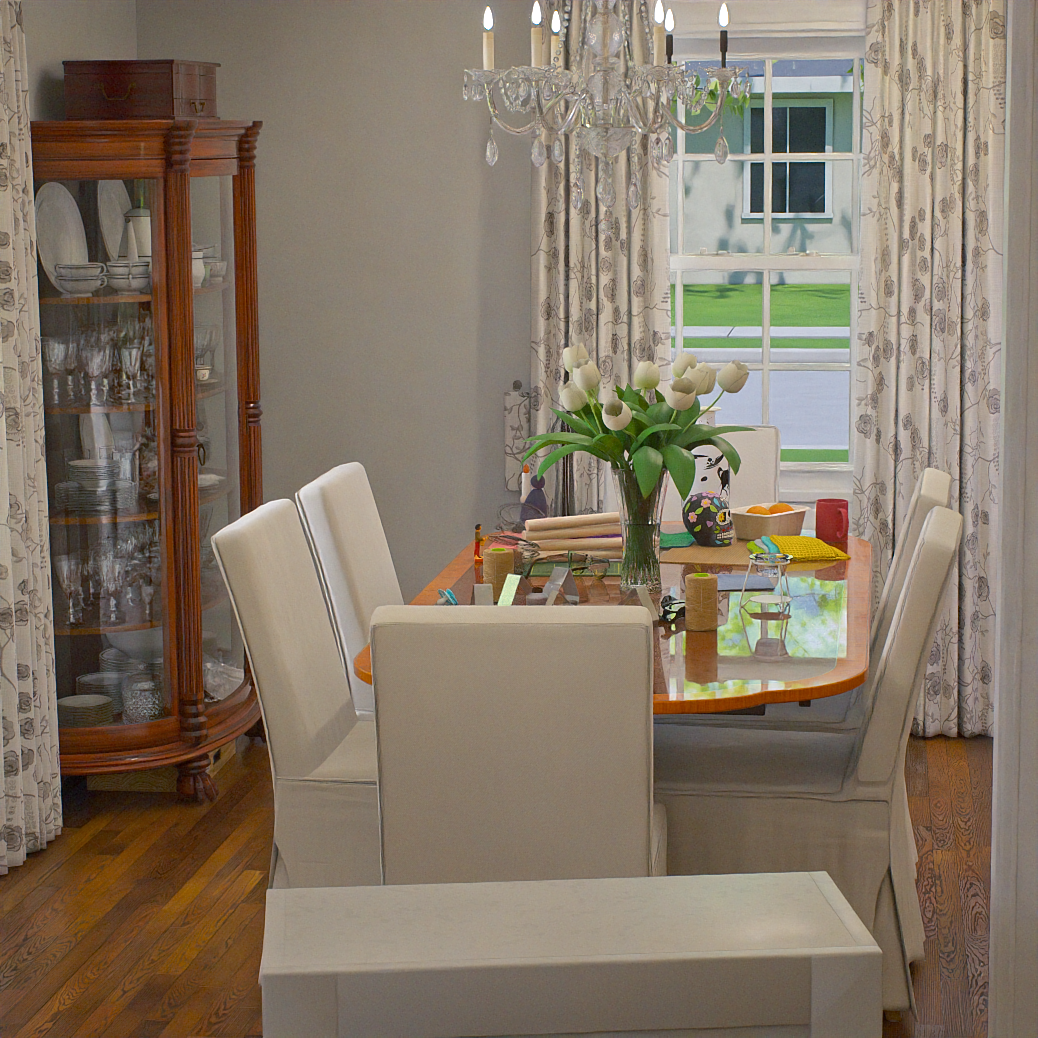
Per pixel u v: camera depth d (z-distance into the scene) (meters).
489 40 5.500
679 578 5.821
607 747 4.311
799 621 5.302
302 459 7.784
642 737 4.307
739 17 7.389
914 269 7.335
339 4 7.565
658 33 5.246
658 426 5.493
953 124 7.249
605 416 5.363
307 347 7.731
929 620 4.965
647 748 4.318
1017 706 3.444
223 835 6.529
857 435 7.421
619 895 3.402
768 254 7.591
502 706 4.284
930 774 7.085
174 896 6.009
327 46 7.588
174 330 6.634
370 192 7.634
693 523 6.237
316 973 3.105
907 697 4.995
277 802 5.242
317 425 7.762
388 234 7.645
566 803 4.351
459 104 7.559
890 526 7.404
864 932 3.237
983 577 7.417
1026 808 3.465
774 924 3.272
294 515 5.565
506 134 7.552
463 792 4.353
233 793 6.943
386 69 7.574
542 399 7.503
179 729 6.787
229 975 5.442
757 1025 3.161
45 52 6.837
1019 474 3.399
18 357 6.194
